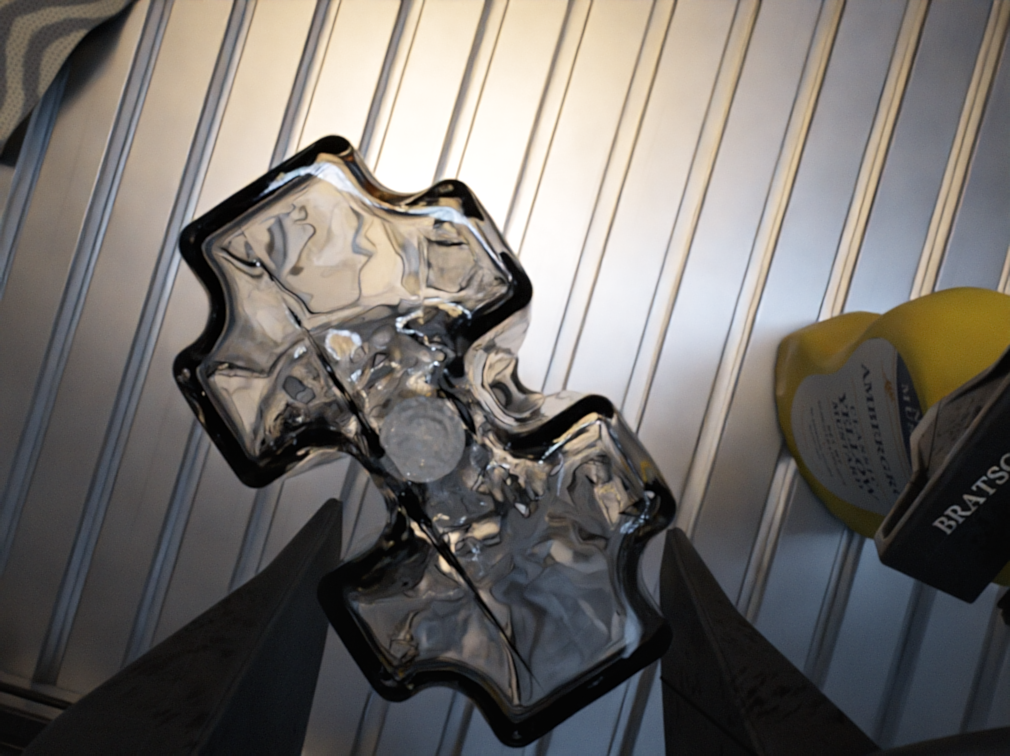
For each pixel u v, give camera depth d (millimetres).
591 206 385
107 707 108
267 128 388
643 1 387
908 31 397
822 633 393
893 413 269
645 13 387
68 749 101
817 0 386
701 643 137
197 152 394
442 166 395
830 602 393
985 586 171
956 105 385
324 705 382
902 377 258
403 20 397
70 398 386
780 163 397
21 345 387
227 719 112
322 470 384
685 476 383
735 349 395
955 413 216
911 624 392
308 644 149
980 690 388
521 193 398
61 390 386
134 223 387
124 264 387
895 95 393
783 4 386
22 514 385
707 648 134
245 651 121
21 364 387
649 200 385
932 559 171
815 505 382
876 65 385
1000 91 384
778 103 385
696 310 384
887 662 380
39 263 388
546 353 384
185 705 110
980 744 92
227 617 128
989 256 383
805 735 114
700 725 135
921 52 385
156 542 385
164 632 384
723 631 134
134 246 387
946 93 385
